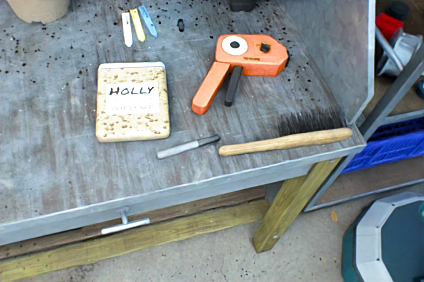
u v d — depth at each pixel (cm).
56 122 79.9
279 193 116.8
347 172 154.5
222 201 140.2
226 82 89.0
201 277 148.7
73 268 146.9
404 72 83.1
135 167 75.8
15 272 122.1
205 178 75.6
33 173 73.5
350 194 150.6
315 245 158.8
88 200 71.4
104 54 90.8
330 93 89.6
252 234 159.3
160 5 101.3
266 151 80.0
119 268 148.2
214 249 154.8
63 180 73.2
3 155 75.0
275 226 126.9
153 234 131.9
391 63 107.3
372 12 72.2
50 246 127.3
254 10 103.1
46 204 70.4
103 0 100.7
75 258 125.8
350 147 82.1
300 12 96.6
